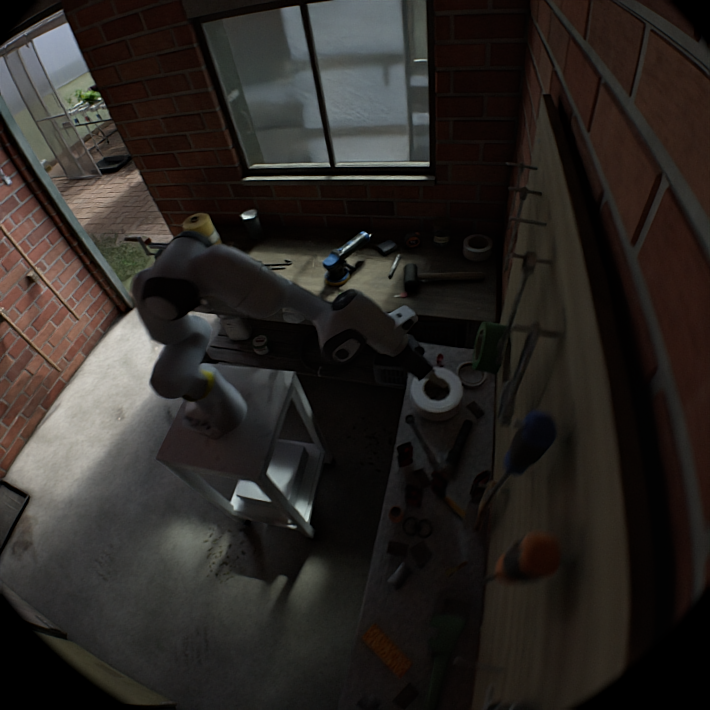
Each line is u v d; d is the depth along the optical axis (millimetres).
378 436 2049
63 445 2264
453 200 1601
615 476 235
